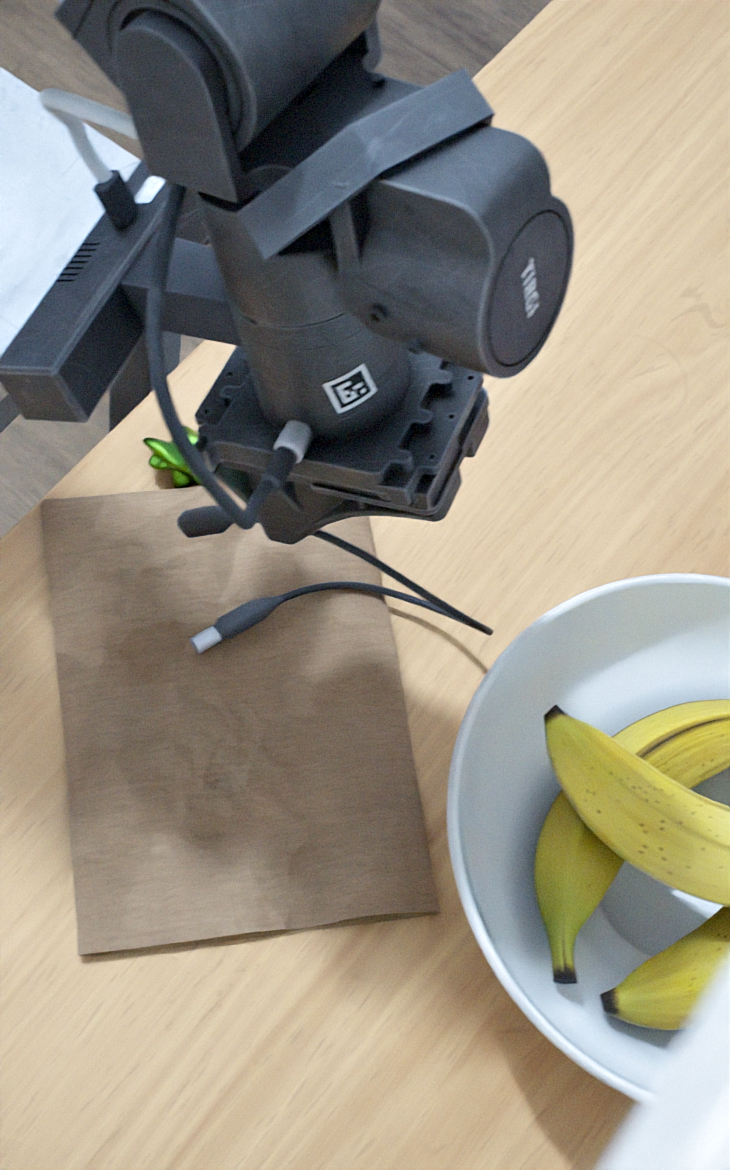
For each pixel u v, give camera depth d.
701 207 0.933
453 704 0.765
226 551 0.768
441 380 0.585
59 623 0.744
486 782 0.700
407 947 0.709
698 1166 0.091
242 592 0.765
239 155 0.480
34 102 0.837
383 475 0.564
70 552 0.757
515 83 0.954
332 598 0.766
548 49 0.971
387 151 0.464
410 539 0.802
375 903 0.705
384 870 0.712
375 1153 0.668
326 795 0.729
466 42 2.214
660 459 0.848
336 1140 0.668
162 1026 0.677
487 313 0.471
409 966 0.705
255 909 0.700
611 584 0.715
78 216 0.809
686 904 0.730
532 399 0.853
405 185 0.461
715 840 0.656
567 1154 0.680
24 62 2.071
